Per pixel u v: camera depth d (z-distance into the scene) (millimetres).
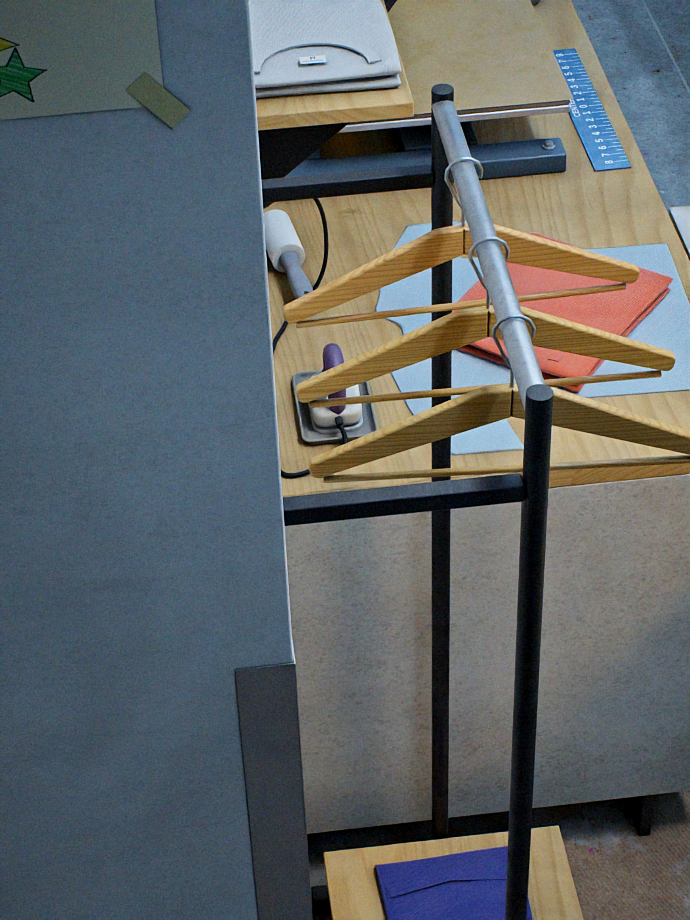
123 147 1305
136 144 1305
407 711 2860
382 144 3224
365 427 2657
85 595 1565
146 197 1332
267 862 1808
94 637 1597
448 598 2623
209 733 1687
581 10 5235
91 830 1752
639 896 3026
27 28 1240
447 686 2734
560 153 3118
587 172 3137
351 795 2968
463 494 1772
